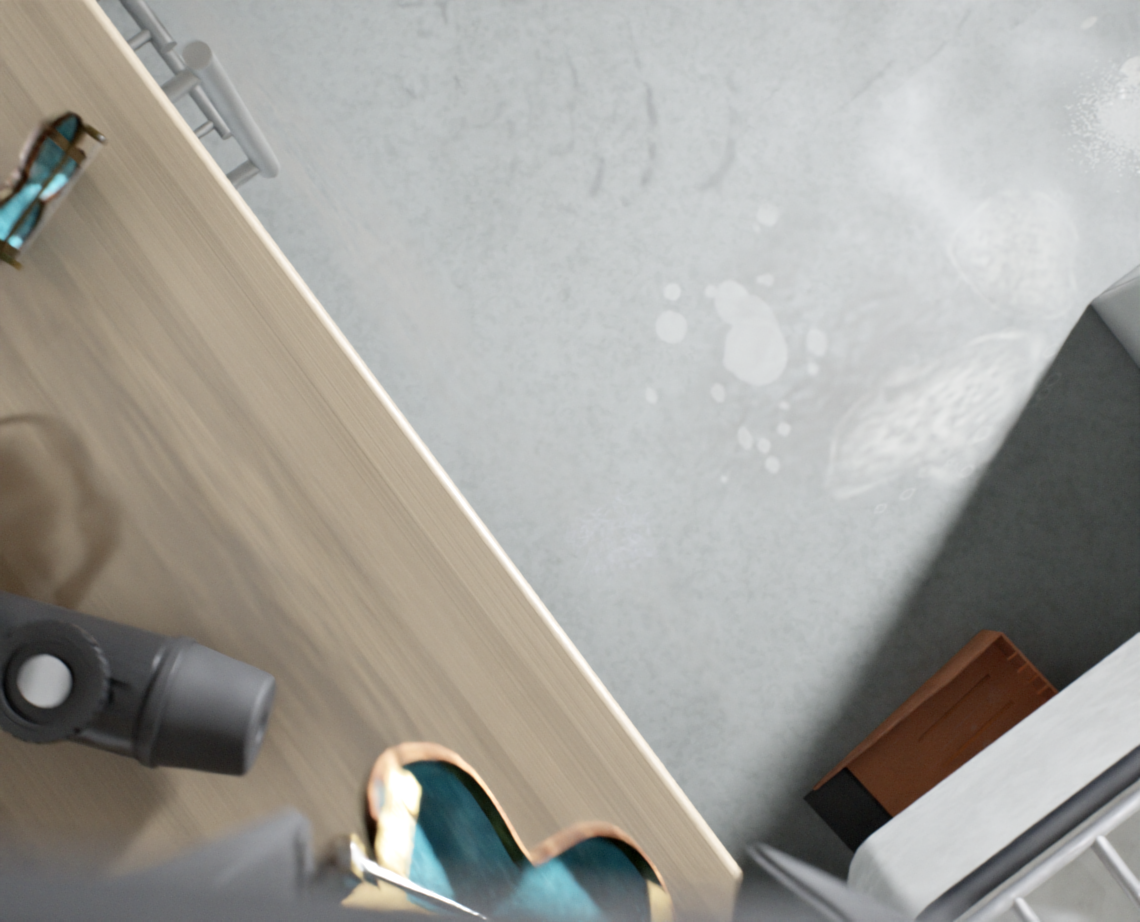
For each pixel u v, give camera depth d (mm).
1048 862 674
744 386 1324
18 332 434
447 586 432
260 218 1324
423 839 151
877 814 1298
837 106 1339
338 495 433
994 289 1333
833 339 1327
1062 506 1323
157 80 1330
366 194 1327
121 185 437
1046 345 1331
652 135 1335
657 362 1323
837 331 1328
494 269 1326
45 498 431
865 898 125
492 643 431
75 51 439
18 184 408
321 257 1323
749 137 1336
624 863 162
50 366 434
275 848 130
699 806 1302
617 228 1330
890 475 1321
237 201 438
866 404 1325
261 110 1330
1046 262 1335
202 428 433
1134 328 1285
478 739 430
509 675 431
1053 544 1320
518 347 1322
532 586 1310
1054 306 1333
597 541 1313
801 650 1311
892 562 1317
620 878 162
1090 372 1330
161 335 435
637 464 1318
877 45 1343
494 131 1333
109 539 431
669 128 1336
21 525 430
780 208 1333
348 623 431
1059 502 1323
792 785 1304
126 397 434
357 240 1325
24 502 431
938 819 827
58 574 430
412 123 1332
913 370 1327
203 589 431
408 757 149
